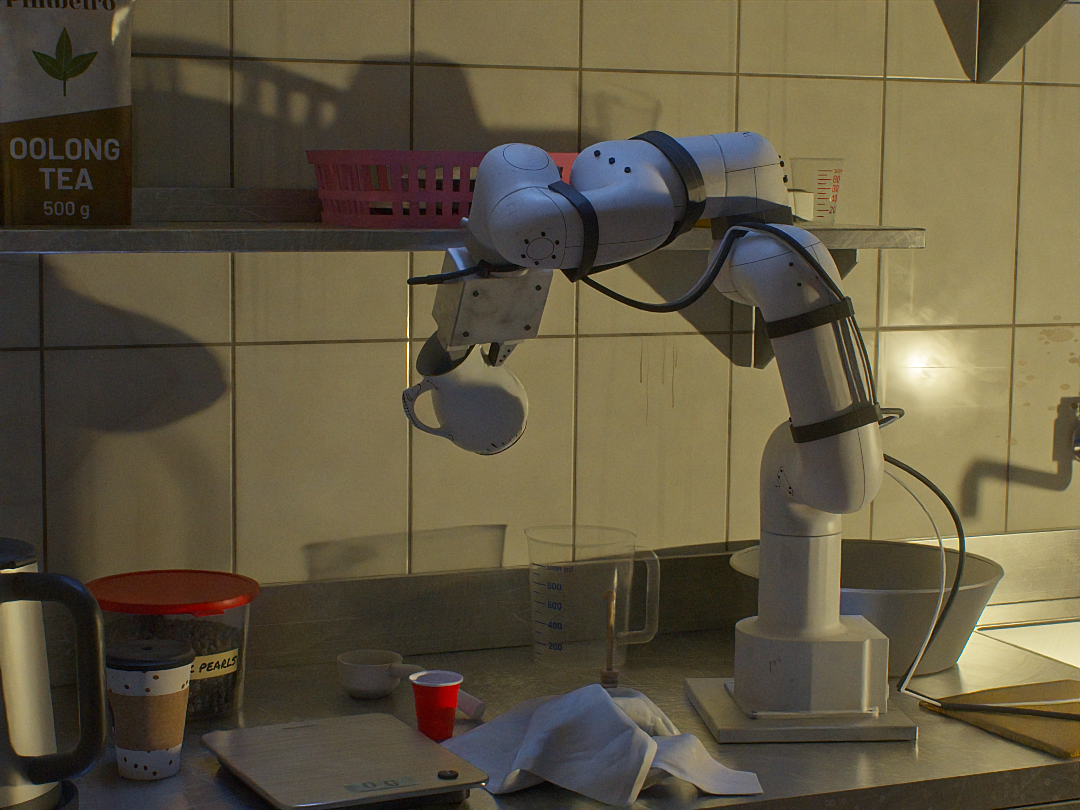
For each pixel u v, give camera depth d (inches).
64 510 83.46
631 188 73.13
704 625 94.86
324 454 87.55
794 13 94.07
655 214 73.31
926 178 97.83
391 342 88.17
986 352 100.28
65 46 76.41
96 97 77.01
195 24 83.37
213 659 78.14
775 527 78.20
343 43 85.88
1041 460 102.28
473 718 79.09
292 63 85.12
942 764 73.82
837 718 77.60
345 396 87.63
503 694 82.91
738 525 95.89
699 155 75.18
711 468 94.99
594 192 72.84
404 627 89.02
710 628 95.02
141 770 70.71
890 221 97.31
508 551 91.42
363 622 88.25
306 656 87.40
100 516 84.07
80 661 62.81
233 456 85.99
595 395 92.25
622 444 93.05
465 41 87.98
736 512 95.77
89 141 77.10
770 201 76.12
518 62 89.04
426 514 89.69
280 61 84.91
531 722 69.62
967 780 72.58
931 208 98.12
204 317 84.85
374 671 81.37
